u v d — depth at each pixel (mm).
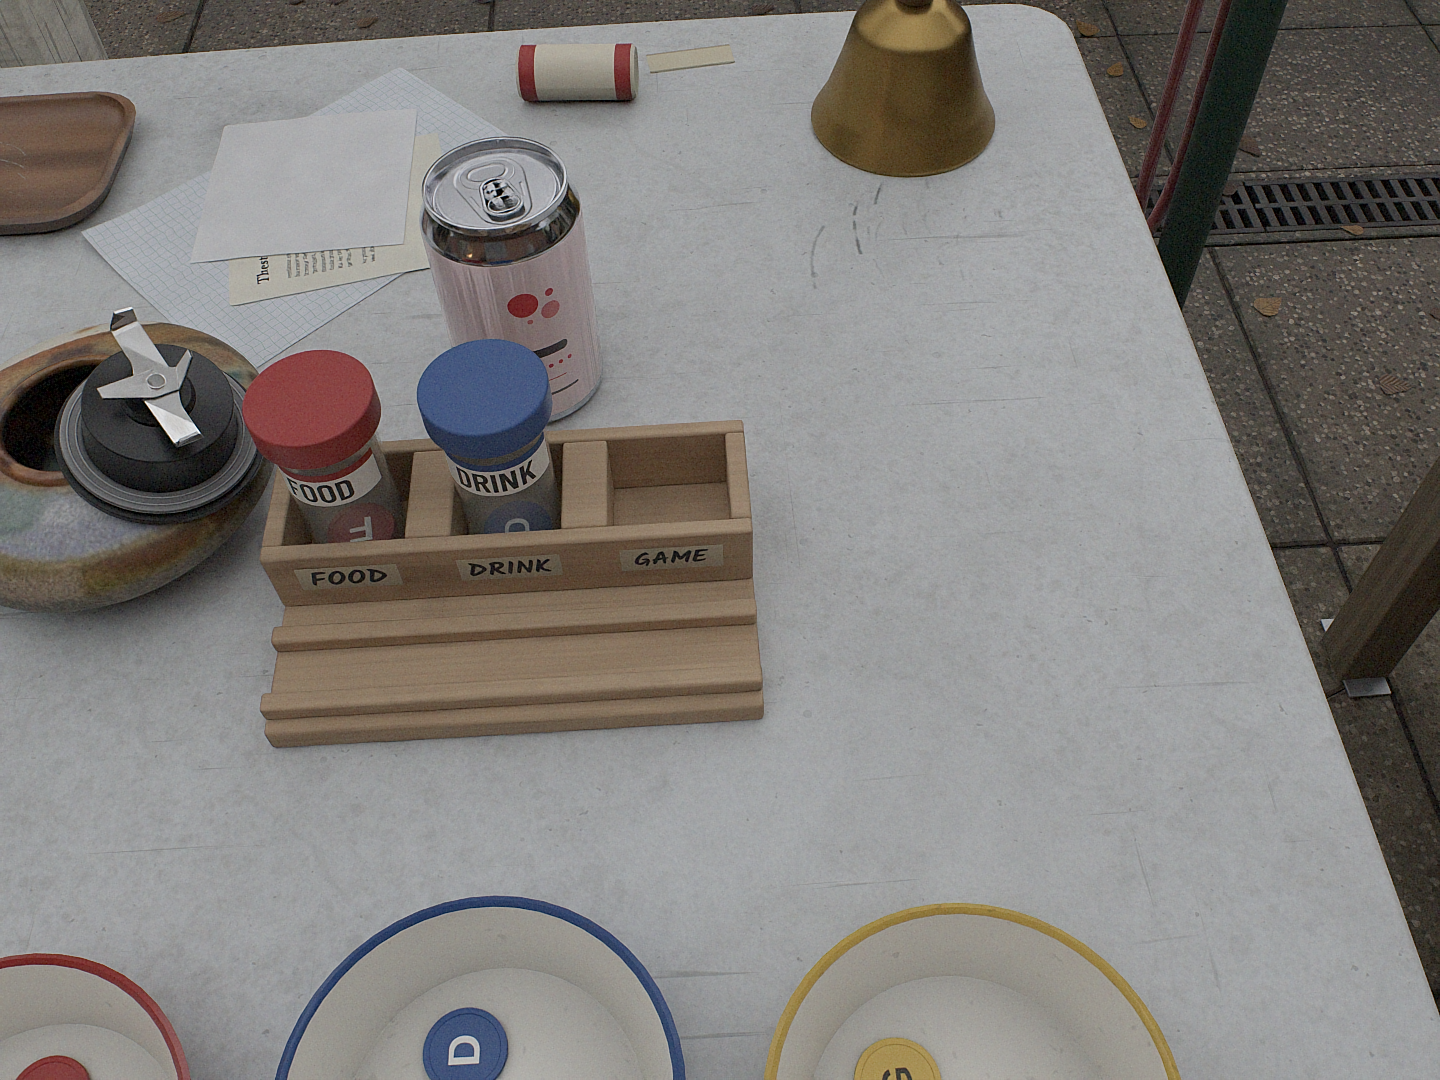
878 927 412
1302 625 1378
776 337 620
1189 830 467
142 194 701
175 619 535
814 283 642
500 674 501
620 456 536
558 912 418
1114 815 471
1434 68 1964
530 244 510
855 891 458
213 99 751
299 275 655
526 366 471
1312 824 467
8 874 469
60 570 497
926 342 616
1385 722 1307
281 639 504
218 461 509
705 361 612
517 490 487
